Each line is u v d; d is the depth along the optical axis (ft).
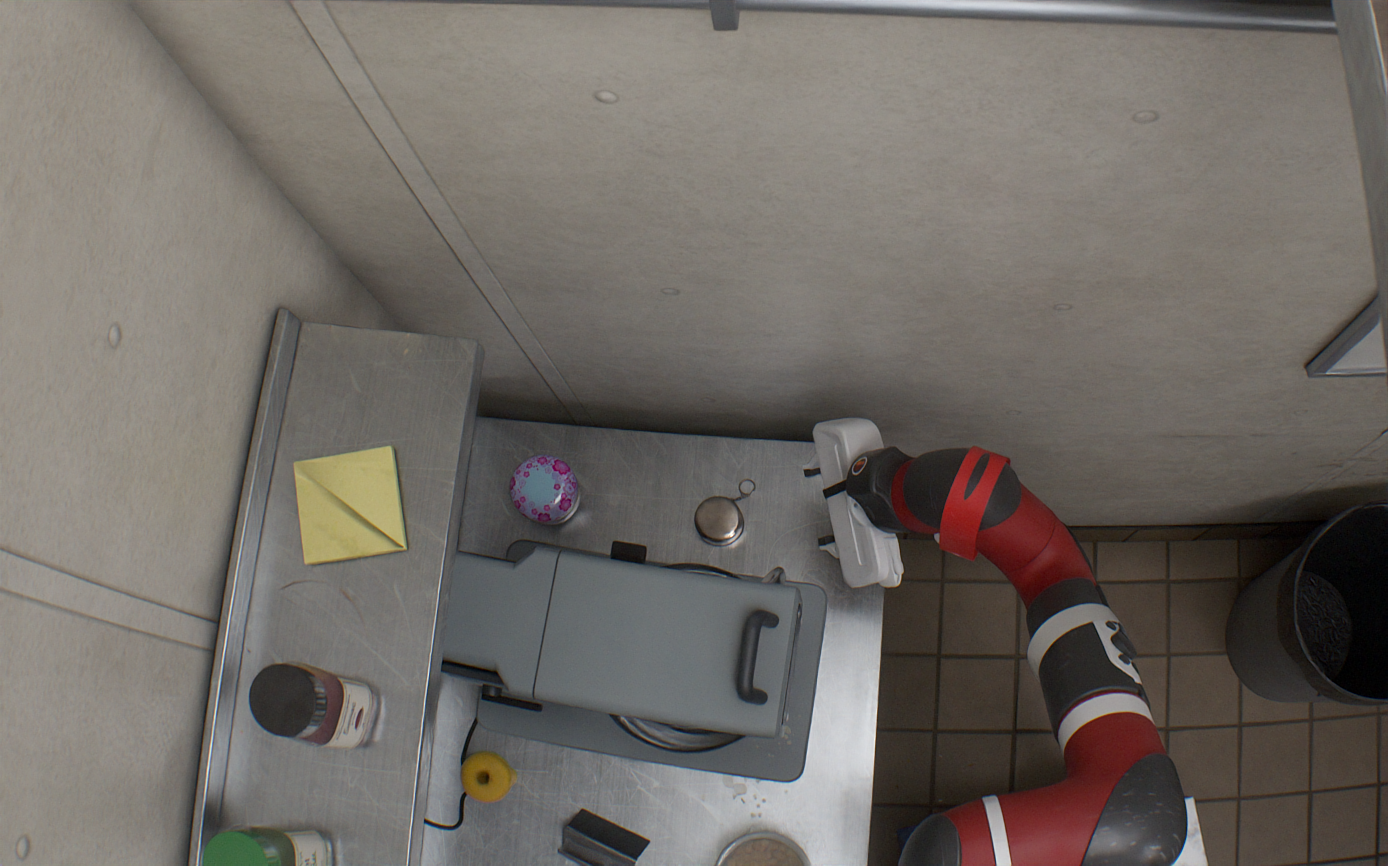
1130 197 3.406
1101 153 3.195
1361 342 4.266
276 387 3.647
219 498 3.344
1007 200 3.469
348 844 2.996
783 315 4.392
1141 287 3.977
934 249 3.796
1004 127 3.110
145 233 2.995
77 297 2.670
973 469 4.009
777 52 2.881
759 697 3.661
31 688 2.317
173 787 2.882
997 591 7.855
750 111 3.129
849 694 4.945
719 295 4.263
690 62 2.947
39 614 2.396
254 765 3.112
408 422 3.667
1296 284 3.903
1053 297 4.089
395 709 3.212
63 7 2.603
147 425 2.968
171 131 3.129
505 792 4.447
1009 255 3.803
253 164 3.623
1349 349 4.281
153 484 2.977
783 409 5.462
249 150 3.571
